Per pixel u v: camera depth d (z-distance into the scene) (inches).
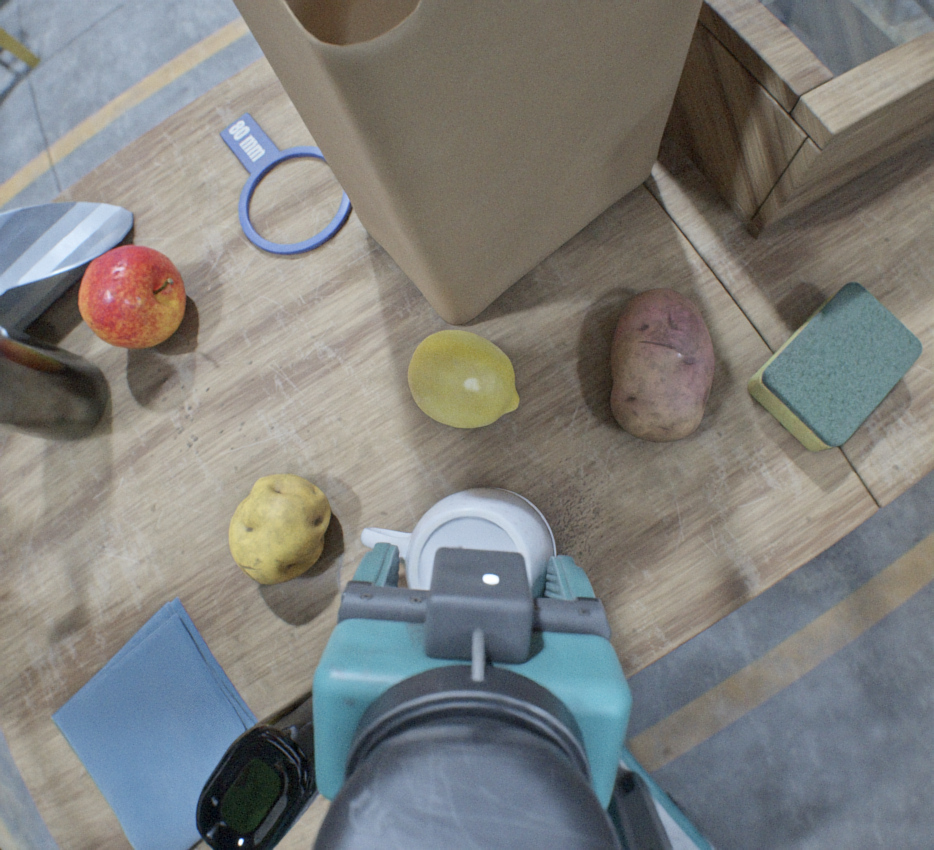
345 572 14.31
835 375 12.65
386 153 7.84
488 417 13.13
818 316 12.95
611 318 14.78
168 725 13.84
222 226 16.60
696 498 13.72
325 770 6.24
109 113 58.85
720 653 42.28
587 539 13.82
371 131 7.39
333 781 6.26
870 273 14.24
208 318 16.07
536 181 11.38
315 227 16.22
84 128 58.93
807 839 38.78
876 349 12.65
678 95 14.06
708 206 15.06
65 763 14.13
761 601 42.64
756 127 12.16
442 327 15.24
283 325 15.76
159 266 14.55
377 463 14.74
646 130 12.68
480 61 7.48
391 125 7.32
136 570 14.93
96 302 13.59
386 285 15.64
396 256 14.68
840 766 39.58
